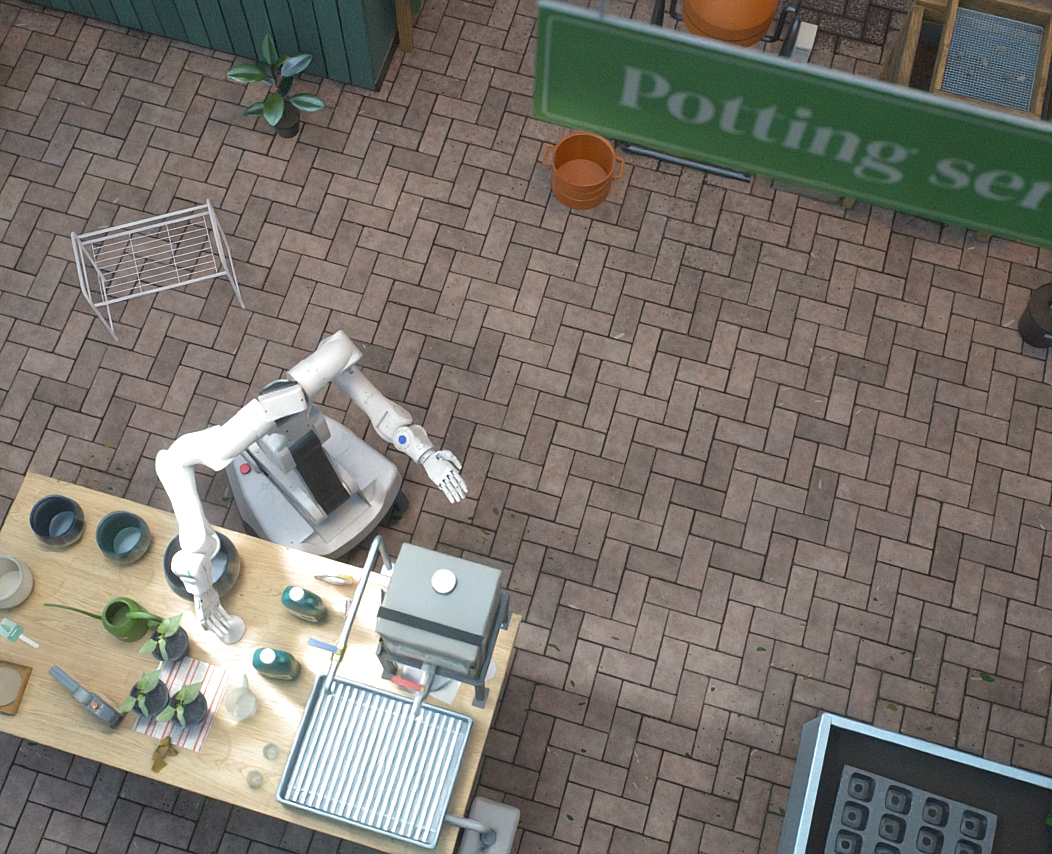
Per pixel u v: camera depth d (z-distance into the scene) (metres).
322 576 3.898
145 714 3.739
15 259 5.328
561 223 5.406
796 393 5.144
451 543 4.917
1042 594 4.863
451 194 5.452
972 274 5.342
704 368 5.178
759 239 5.387
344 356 3.684
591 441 5.066
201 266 5.324
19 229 5.378
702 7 4.738
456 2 5.800
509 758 4.637
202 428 5.073
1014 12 4.803
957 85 4.740
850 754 4.426
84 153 5.509
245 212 5.414
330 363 3.658
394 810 3.739
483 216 5.415
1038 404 5.135
